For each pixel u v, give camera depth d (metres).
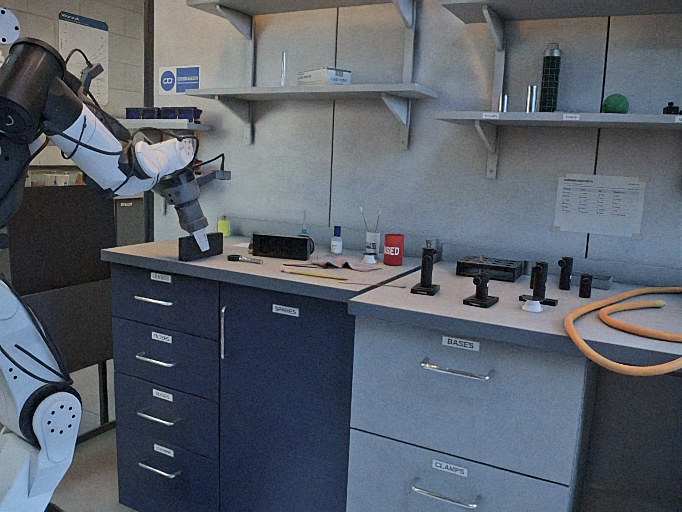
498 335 1.025
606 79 1.424
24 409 1.210
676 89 1.354
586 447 1.412
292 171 1.889
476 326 1.042
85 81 1.478
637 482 1.471
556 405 1.023
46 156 3.840
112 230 2.185
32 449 1.262
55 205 1.965
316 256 1.644
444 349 1.111
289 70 1.848
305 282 1.301
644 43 1.373
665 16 1.344
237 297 1.436
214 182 2.047
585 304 1.200
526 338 1.002
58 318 1.967
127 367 1.661
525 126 1.531
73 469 2.118
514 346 1.046
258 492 1.485
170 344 1.567
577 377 1.000
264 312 1.402
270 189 1.939
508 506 1.088
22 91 0.920
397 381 1.167
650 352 0.911
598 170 1.460
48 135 1.032
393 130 1.708
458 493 1.134
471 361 1.088
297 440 1.404
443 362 1.115
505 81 1.540
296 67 1.834
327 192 1.838
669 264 1.409
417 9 1.627
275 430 1.432
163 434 1.626
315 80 1.632
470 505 1.082
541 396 1.034
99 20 4.129
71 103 1.014
